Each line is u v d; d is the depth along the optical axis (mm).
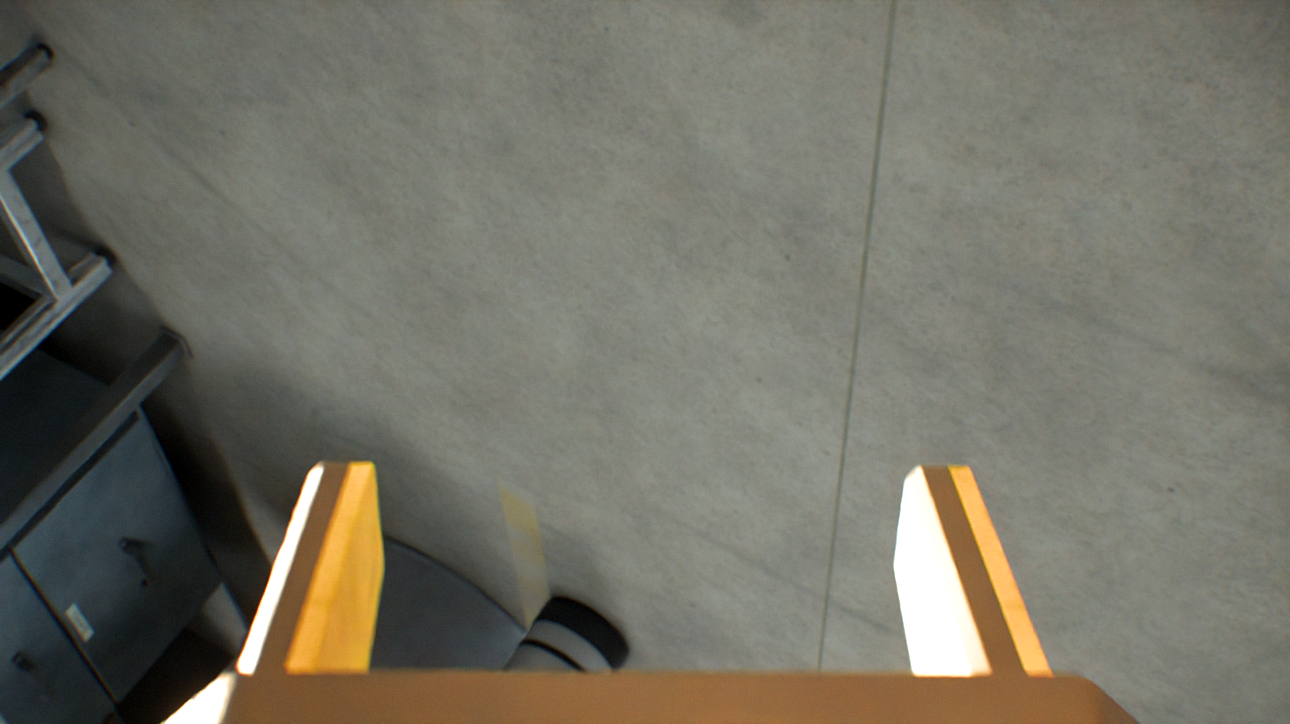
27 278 2872
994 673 167
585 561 2761
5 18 2464
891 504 2100
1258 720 2002
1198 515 1775
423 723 159
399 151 2126
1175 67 1360
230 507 3599
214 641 3922
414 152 2108
